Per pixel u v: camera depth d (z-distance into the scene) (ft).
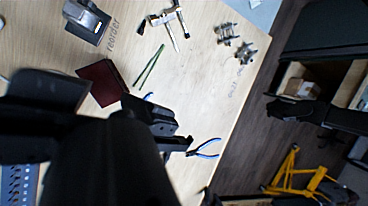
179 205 0.170
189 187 1.352
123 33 0.812
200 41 0.986
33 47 0.695
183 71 1.004
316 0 5.048
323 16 4.190
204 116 1.180
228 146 5.559
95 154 0.172
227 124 1.297
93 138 0.195
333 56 3.867
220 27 1.009
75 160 0.167
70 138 0.205
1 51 0.661
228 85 1.177
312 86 4.316
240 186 6.604
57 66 0.749
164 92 0.998
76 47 0.754
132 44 0.844
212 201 6.177
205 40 0.997
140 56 0.878
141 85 0.929
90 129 0.211
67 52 0.747
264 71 5.122
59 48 0.731
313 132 7.585
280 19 4.723
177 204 0.166
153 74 0.936
